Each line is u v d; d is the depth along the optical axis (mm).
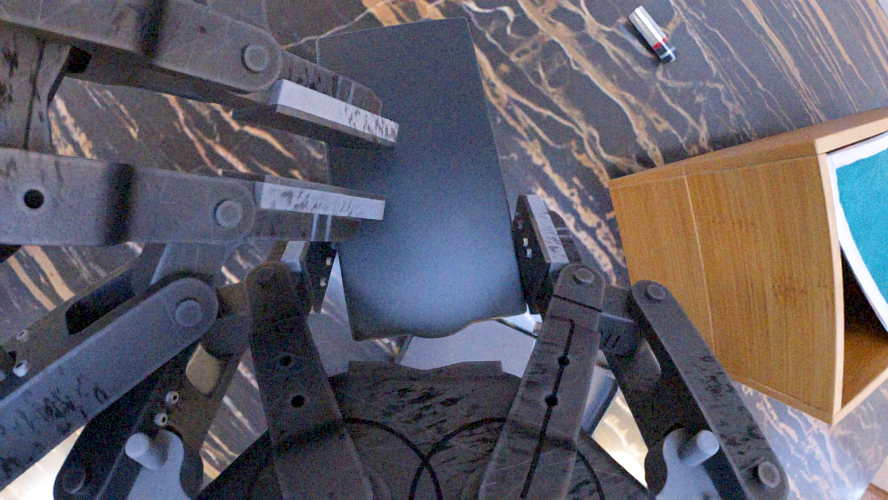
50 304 214
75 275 216
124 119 214
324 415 56
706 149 265
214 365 87
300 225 80
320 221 84
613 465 56
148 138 218
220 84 55
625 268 262
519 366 251
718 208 160
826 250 107
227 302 85
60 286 214
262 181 67
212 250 64
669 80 258
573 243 109
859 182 126
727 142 268
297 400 59
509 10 241
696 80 261
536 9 243
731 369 174
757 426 58
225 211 59
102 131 212
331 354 242
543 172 250
